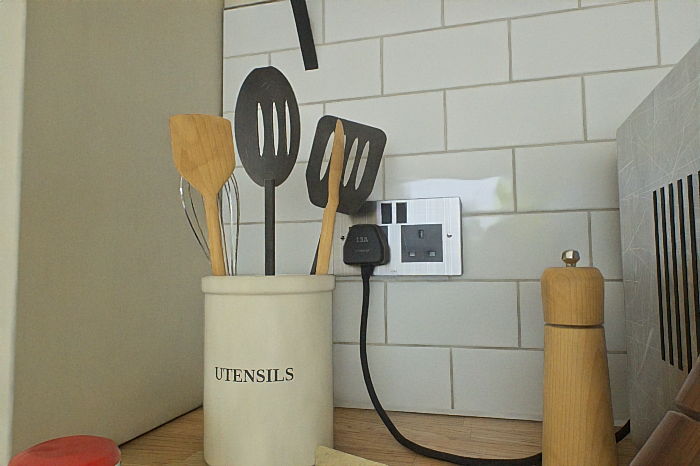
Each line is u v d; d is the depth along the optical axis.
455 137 0.580
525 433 0.497
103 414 0.452
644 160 0.367
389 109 0.604
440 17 0.594
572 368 0.381
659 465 0.139
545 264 0.545
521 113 0.562
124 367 0.480
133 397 0.491
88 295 0.440
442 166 0.582
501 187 0.563
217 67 0.662
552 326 0.397
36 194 0.392
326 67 0.630
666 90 0.318
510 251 0.556
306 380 0.419
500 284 0.556
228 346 0.413
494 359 0.553
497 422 0.532
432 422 0.535
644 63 0.530
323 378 0.435
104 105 0.465
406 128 0.597
